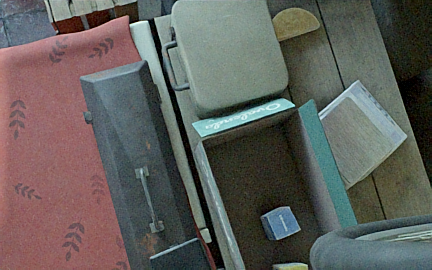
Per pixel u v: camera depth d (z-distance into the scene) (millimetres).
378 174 1640
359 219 1619
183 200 1520
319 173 1434
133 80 1522
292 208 1604
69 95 1595
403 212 1632
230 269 1574
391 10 2376
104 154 1515
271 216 1477
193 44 1502
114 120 1505
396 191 1638
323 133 1351
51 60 1597
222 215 1448
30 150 1568
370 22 1696
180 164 1599
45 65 1595
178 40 1522
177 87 1553
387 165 1645
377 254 598
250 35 1517
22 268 1524
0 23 2559
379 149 1566
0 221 1530
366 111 1596
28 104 1583
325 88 1659
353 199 1625
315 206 1564
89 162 1577
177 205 1493
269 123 1534
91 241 1551
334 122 1566
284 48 1665
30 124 1577
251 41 1515
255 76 1504
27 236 1538
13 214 1541
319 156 1407
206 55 1501
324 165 1396
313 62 1666
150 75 1563
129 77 1522
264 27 1523
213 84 1492
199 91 1487
